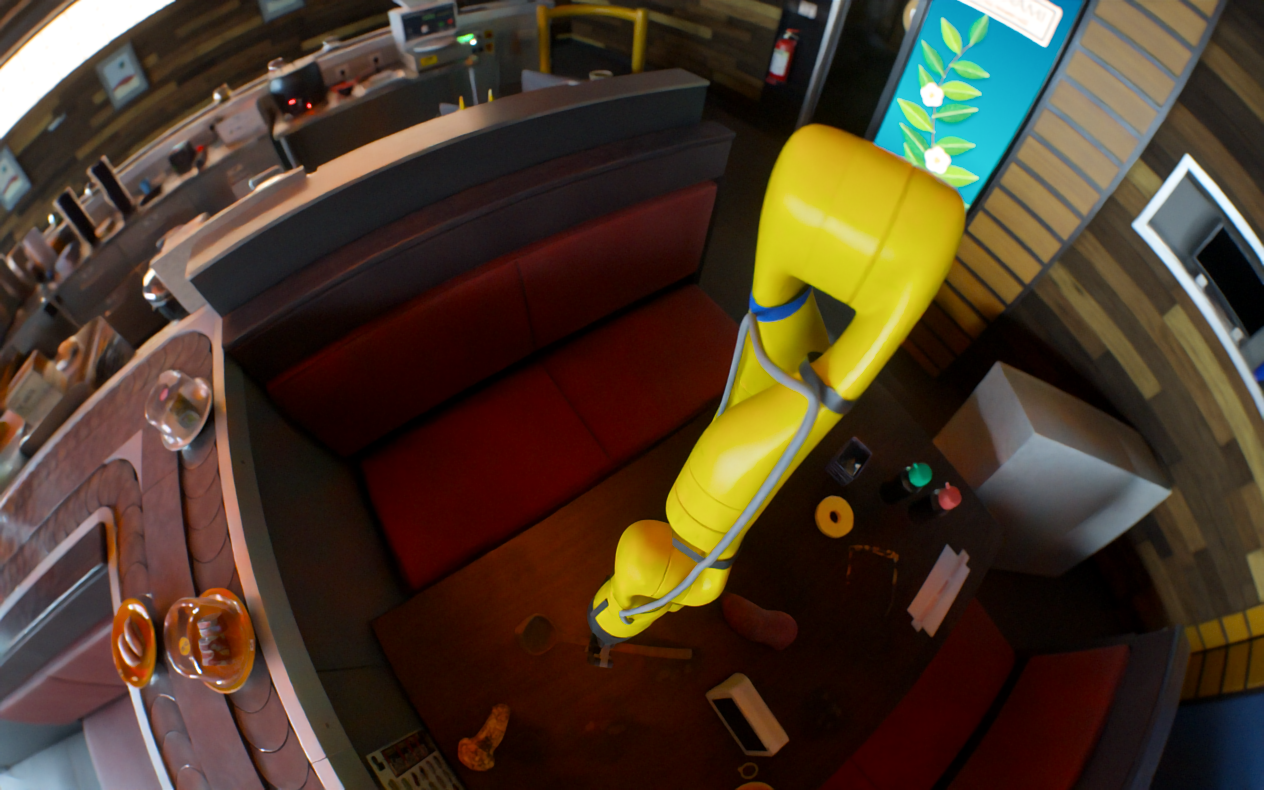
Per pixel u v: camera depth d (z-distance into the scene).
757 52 2.834
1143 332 0.898
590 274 1.122
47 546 0.309
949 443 1.312
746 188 2.752
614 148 0.941
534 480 1.131
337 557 0.722
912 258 0.164
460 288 0.892
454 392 1.143
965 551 0.786
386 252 0.724
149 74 1.687
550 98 0.828
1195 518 0.739
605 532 0.801
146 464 0.460
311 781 0.287
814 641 0.696
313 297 0.678
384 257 0.728
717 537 0.291
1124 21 0.390
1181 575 0.799
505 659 0.659
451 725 0.579
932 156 1.562
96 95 1.322
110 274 1.228
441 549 1.012
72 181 1.592
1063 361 1.316
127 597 0.337
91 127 1.474
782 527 0.820
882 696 0.625
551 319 1.166
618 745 0.588
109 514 0.394
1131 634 0.472
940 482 0.881
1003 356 1.614
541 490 1.120
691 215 1.182
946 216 0.154
